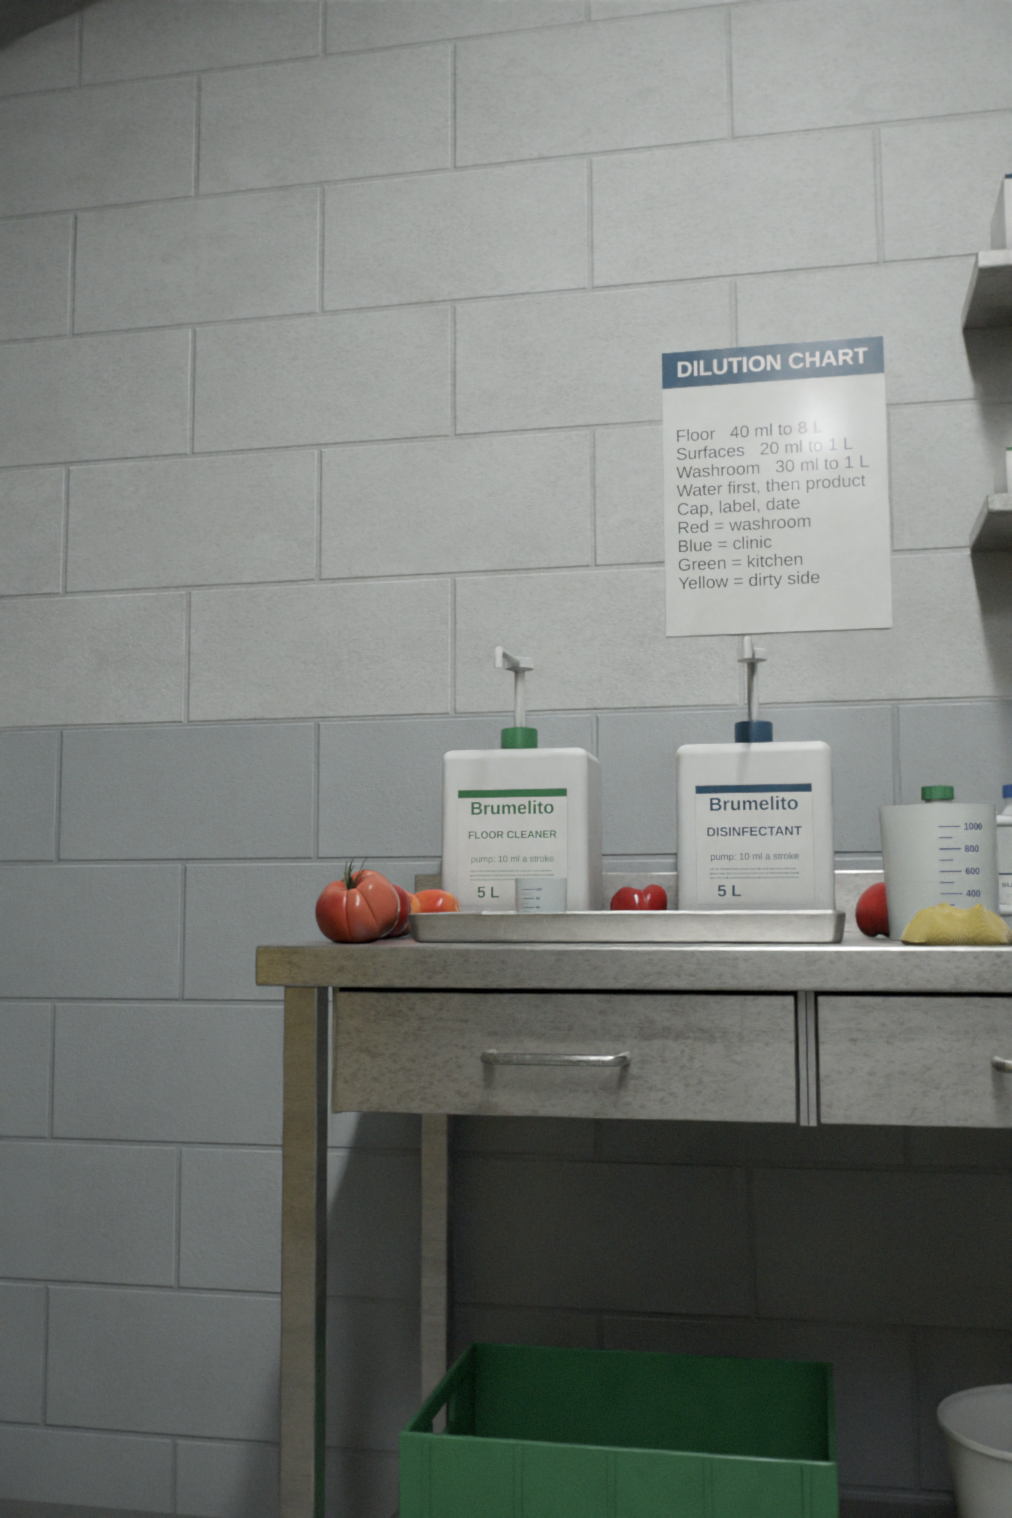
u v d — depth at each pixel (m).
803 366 1.978
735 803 1.774
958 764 1.890
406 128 2.132
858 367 1.963
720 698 1.960
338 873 2.045
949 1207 1.841
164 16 2.231
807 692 1.937
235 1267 2.021
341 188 2.143
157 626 2.136
